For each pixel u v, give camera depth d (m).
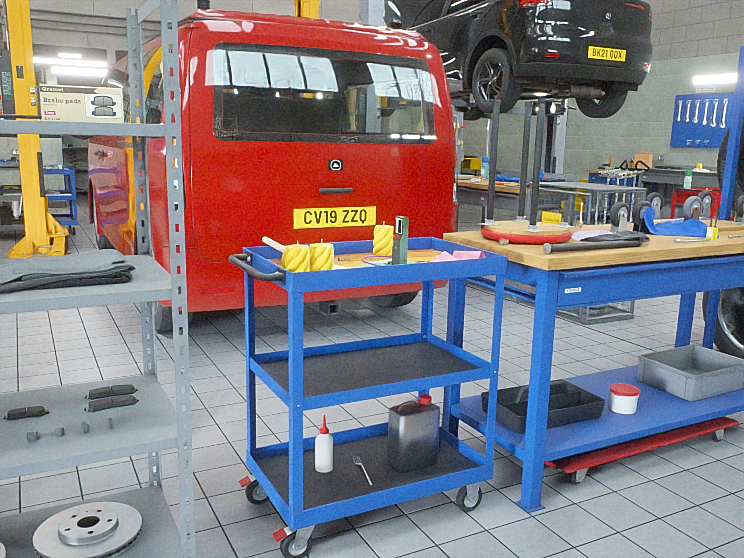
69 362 3.744
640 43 7.191
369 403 3.265
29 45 6.520
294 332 1.856
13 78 6.520
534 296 2.372
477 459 2.371
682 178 9.260
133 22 1.902
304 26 3.781
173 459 2.661
